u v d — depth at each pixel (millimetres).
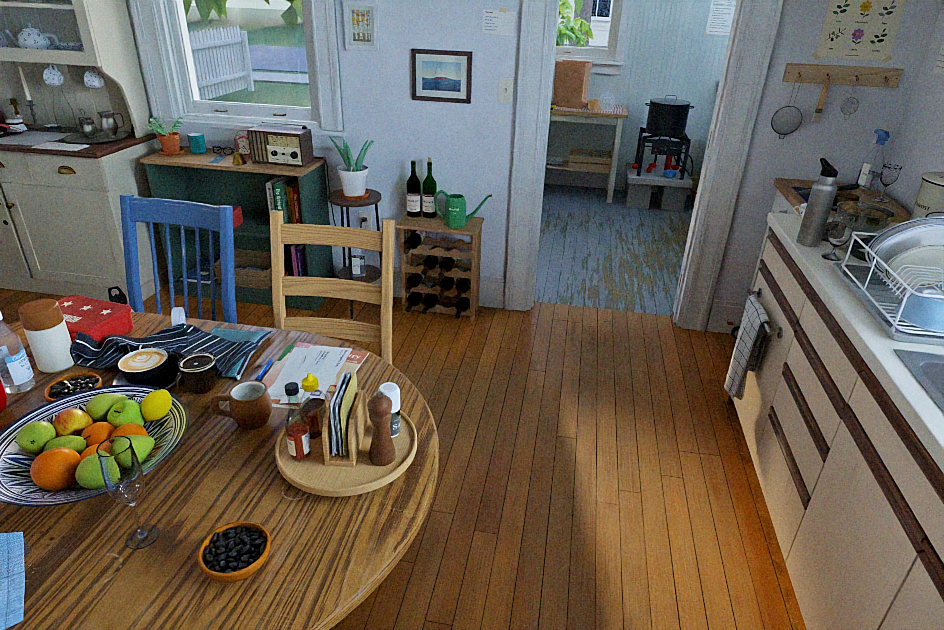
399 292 3661
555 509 2233
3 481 1179
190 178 3561
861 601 1448
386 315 2013
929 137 2560
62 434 1295
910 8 2602
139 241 3452
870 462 1481
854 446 1563
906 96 2753
